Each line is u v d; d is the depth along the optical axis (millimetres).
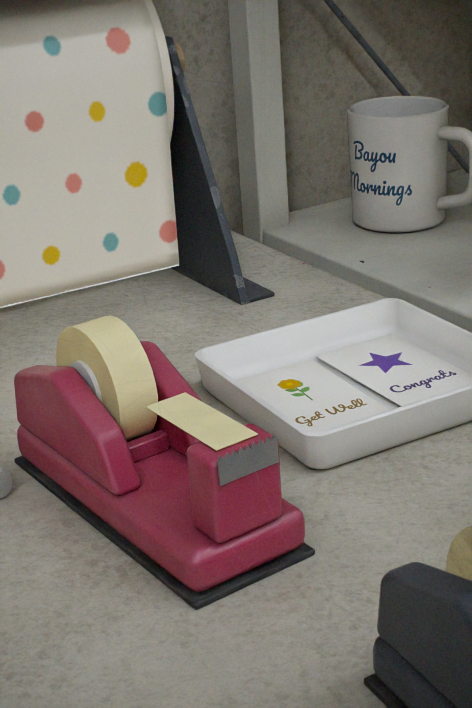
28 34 656
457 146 1176
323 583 462
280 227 1013
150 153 703
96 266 705
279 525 466
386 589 378
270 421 560
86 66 671
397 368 623
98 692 412
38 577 479
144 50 687
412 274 886
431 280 872
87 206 691
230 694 406
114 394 502
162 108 699
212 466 437
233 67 979
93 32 673
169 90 702
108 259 708
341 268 924
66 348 529
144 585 469
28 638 442
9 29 652
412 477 532
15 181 664
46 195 676
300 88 1059
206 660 424
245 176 1009
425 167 953
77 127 674
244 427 458
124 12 684
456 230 974
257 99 969
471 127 1178
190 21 983
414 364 627
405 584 367
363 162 962
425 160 951
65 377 510
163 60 695
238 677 414
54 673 423
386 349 647
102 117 680
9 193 664
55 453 532
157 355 529
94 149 683
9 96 650
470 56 1149
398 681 384
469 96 1164
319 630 435
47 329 725
